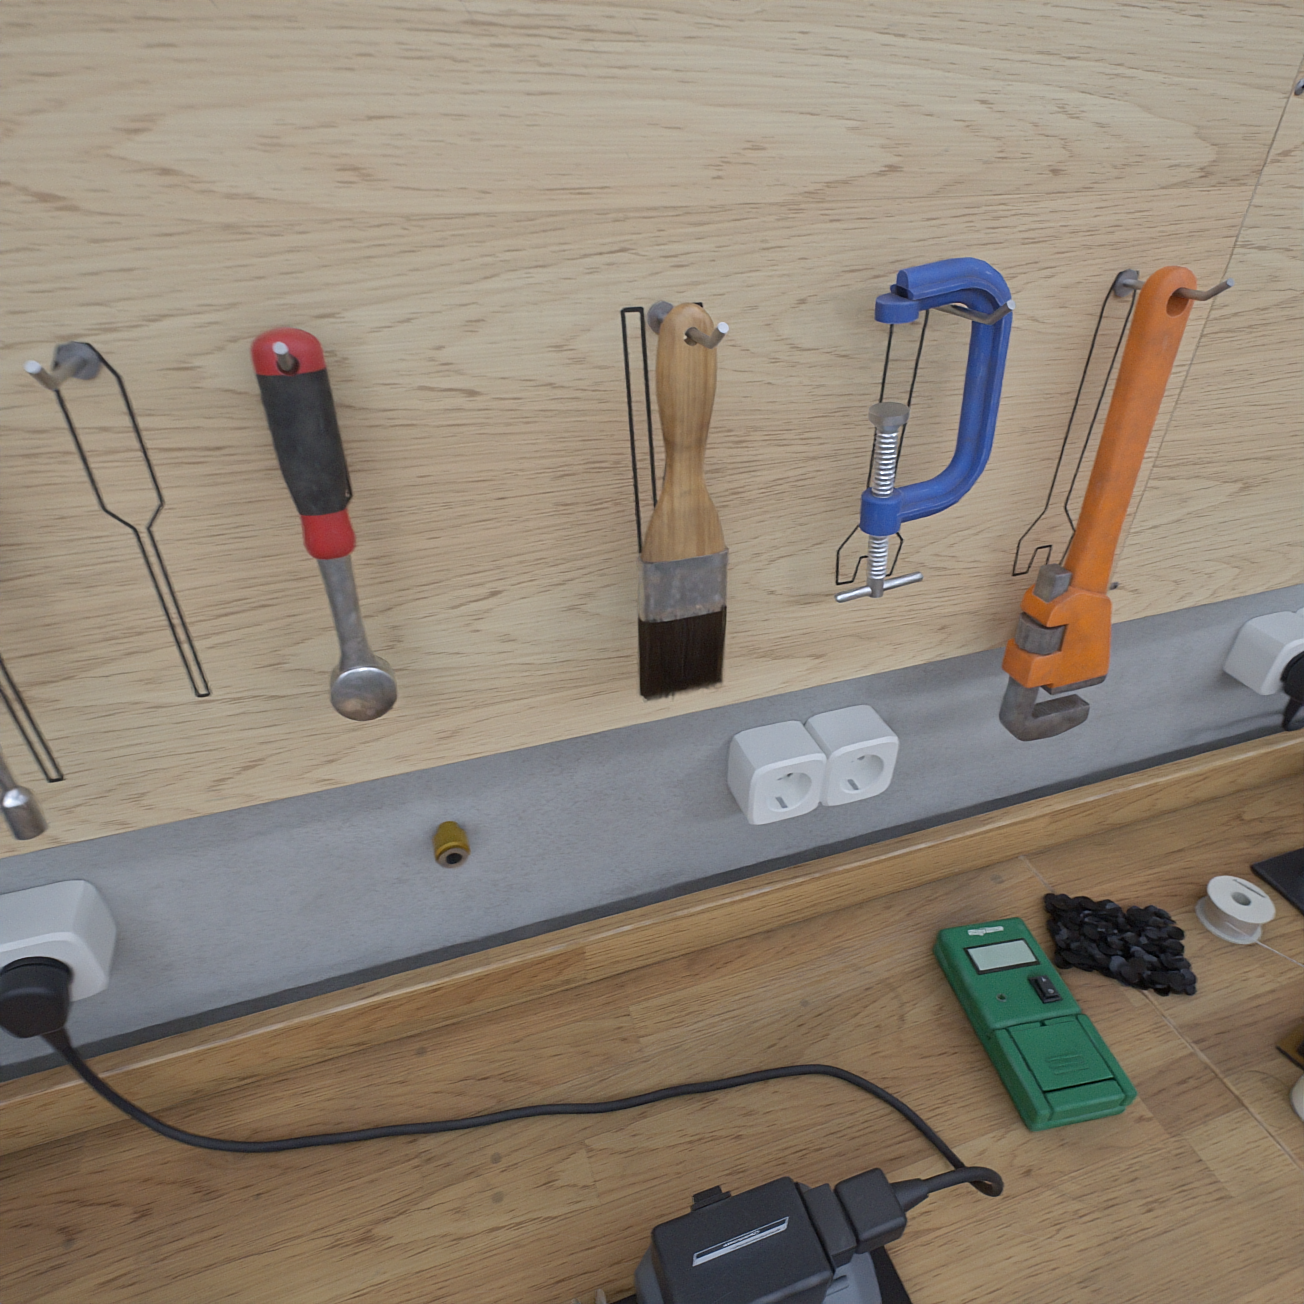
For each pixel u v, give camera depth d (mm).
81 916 529
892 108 416
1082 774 876
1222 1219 572
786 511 529
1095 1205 578
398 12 335
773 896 730
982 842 793
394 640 488
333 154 353
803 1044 671
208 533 421
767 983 715
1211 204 507
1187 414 596
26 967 506
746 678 596
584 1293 534
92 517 399
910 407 516
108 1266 543
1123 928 751
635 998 702
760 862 777
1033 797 869
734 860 763
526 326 416
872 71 404
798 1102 633
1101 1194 584
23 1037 512
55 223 336
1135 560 664
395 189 367
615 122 380
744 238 427
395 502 443
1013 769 829
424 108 354
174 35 317
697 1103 632
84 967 530
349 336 393
